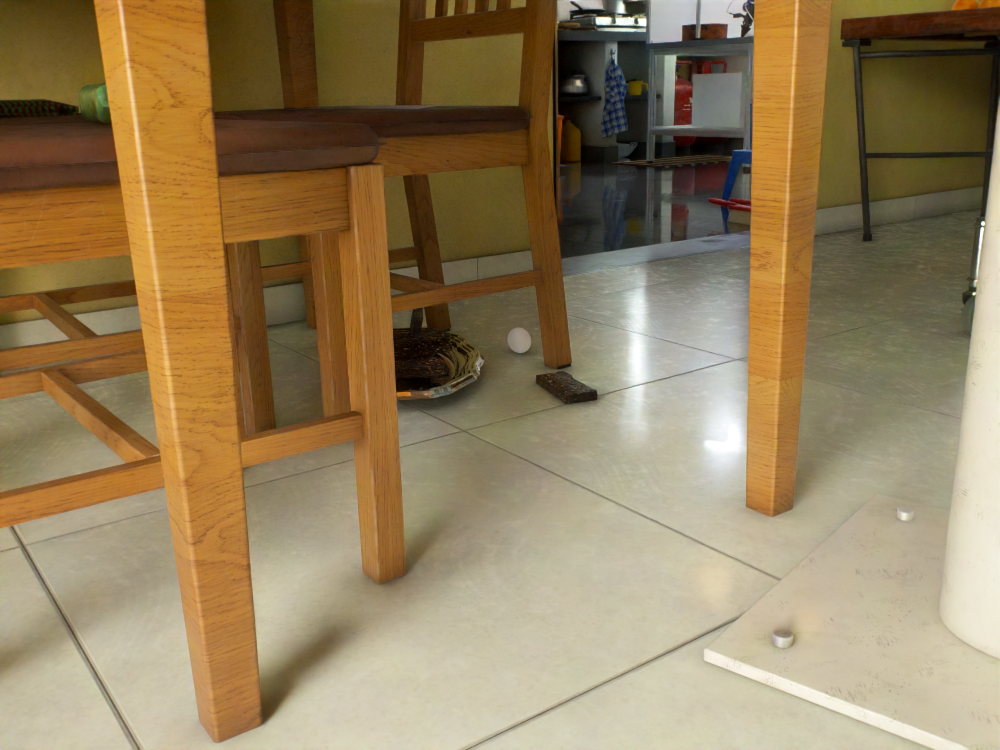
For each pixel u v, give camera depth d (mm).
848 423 1423
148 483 831
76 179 728
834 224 3206
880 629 865
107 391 1661
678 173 5478
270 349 1910
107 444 937
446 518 1139
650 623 907
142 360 1193
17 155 697
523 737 752
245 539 727
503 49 2311
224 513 712
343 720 777
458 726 766
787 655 829
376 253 903
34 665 862
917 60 3293
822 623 877
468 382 1590
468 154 1511
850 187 3228
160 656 872
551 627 904
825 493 1184
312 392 1629
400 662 854
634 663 845
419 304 1509
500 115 1509
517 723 769
